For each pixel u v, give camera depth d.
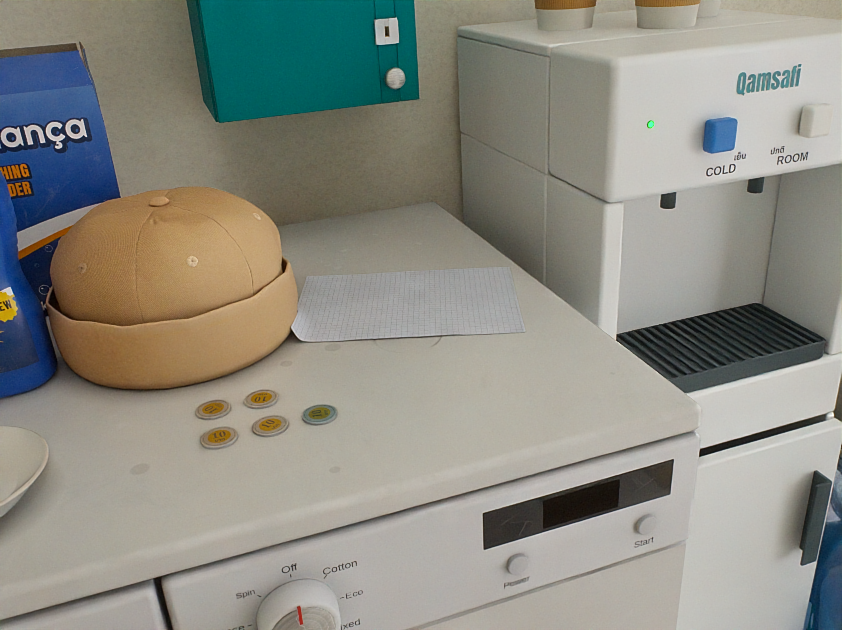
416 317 0.713
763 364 0.876
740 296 0.986
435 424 0.558
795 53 0.727
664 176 0.731
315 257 0.868
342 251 0.880
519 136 0.867
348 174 1.025
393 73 0.816
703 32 0.793
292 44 0.795
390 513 0.510
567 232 0.804
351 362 0.647
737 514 0.929
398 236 0.915
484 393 0.592
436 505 0.516
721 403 0.874
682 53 0.690
